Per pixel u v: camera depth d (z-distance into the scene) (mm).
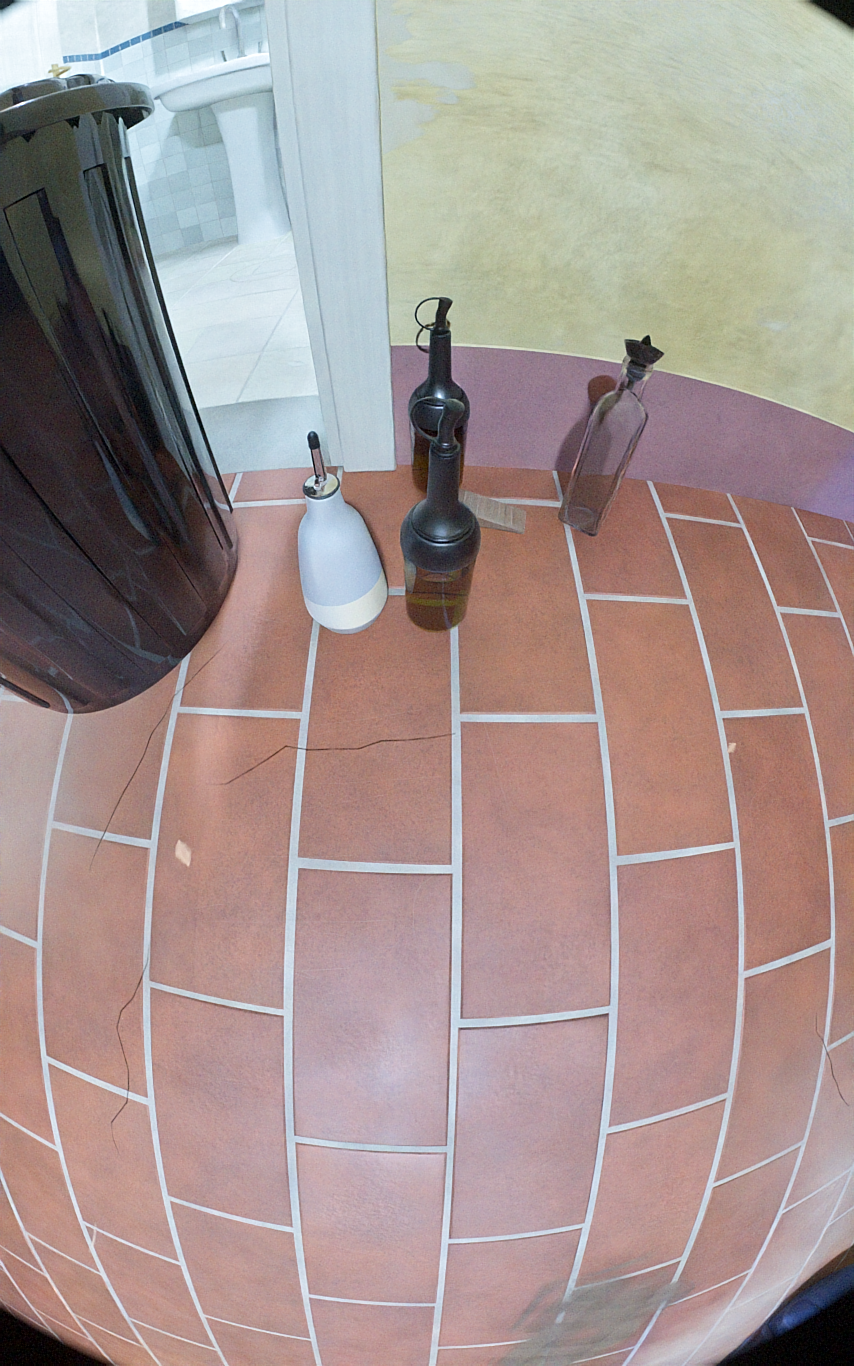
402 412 562
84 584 328
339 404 531
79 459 261
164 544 392
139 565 373
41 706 445
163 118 795
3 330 153
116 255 204
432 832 432
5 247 117
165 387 330
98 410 259
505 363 487
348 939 388
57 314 183
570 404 533
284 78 170
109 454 285
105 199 163
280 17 99
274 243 1276
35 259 142
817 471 549
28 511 245
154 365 303
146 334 279
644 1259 164
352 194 290
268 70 574
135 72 509
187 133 904
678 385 479
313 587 446
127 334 249
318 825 435
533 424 569
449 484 352
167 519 389
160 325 294
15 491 227
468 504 581
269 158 1019
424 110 214
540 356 473
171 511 389
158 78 586
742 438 532
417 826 435
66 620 341
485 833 431
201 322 936
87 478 276
